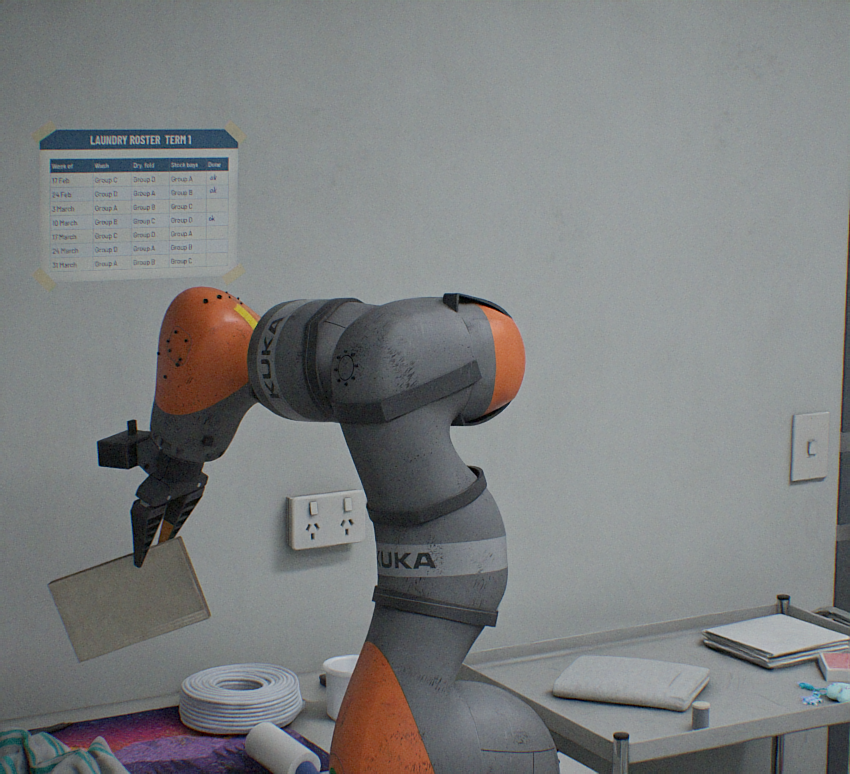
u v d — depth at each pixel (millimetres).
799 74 3651
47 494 3121
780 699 3286
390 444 2221
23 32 2995
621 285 3545
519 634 3559
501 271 3430
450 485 2241
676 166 3560
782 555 3802
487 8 3341
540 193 3442
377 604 2292
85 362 3117
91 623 2732
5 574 3110
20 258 3045
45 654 3160
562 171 3455
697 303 3625
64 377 3105
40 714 3167
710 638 3543
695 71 3548
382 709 2236
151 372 3169
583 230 3492
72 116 3048
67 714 3168
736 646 3488
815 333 3757
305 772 2846
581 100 3451
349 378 2226
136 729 3101
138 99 3091
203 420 2583
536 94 3409
